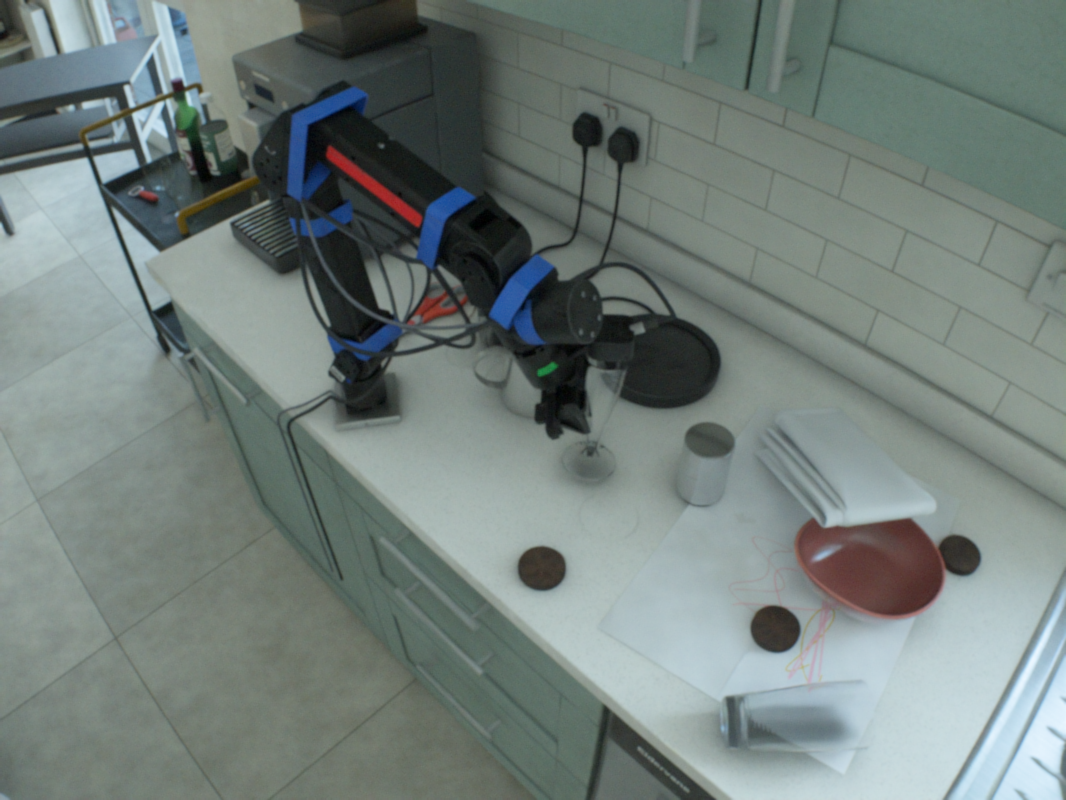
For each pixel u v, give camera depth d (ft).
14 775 4.911
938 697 2.459
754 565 2.865
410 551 3.539
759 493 3.105
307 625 5.934
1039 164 1.580
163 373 7.993
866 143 2.913
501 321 2.427
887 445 3.282
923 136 1.763
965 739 2.344
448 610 3.682
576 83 3.876
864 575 2.778
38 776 4.928
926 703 2.447
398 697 5.524
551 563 2.839
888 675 2.527
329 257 2.790
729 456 2.852
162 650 5.736
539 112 4.192
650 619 2.714
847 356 3.506
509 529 2.997
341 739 5.286
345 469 3.608
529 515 3.044
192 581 6.195
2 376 7.998
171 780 5.004
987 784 2.219
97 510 6.697
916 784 2.250
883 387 3.440
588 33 2.356
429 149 4.095
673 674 2.566
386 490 3.132
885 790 2.245
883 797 2.229
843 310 3.435
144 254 9.617
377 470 3.206
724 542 2.941
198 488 6.895
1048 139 1.534
